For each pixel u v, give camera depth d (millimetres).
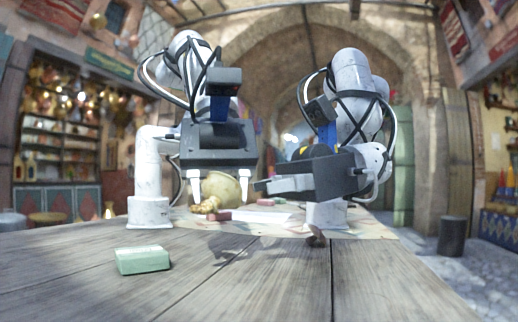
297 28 5505
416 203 3563
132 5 2821
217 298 241
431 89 3001
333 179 289
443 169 2948
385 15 3179
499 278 1182
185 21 4020
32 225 1726
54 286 181
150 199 574
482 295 1063
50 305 143
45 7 1326
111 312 173
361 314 197
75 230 437
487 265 1516
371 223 671
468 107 2577
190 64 394
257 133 7658
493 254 1721
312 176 278
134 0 2825
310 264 358
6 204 1278
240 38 4060
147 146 575
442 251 2093
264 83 7616
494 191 2403
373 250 410
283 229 624
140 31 3081
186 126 312
